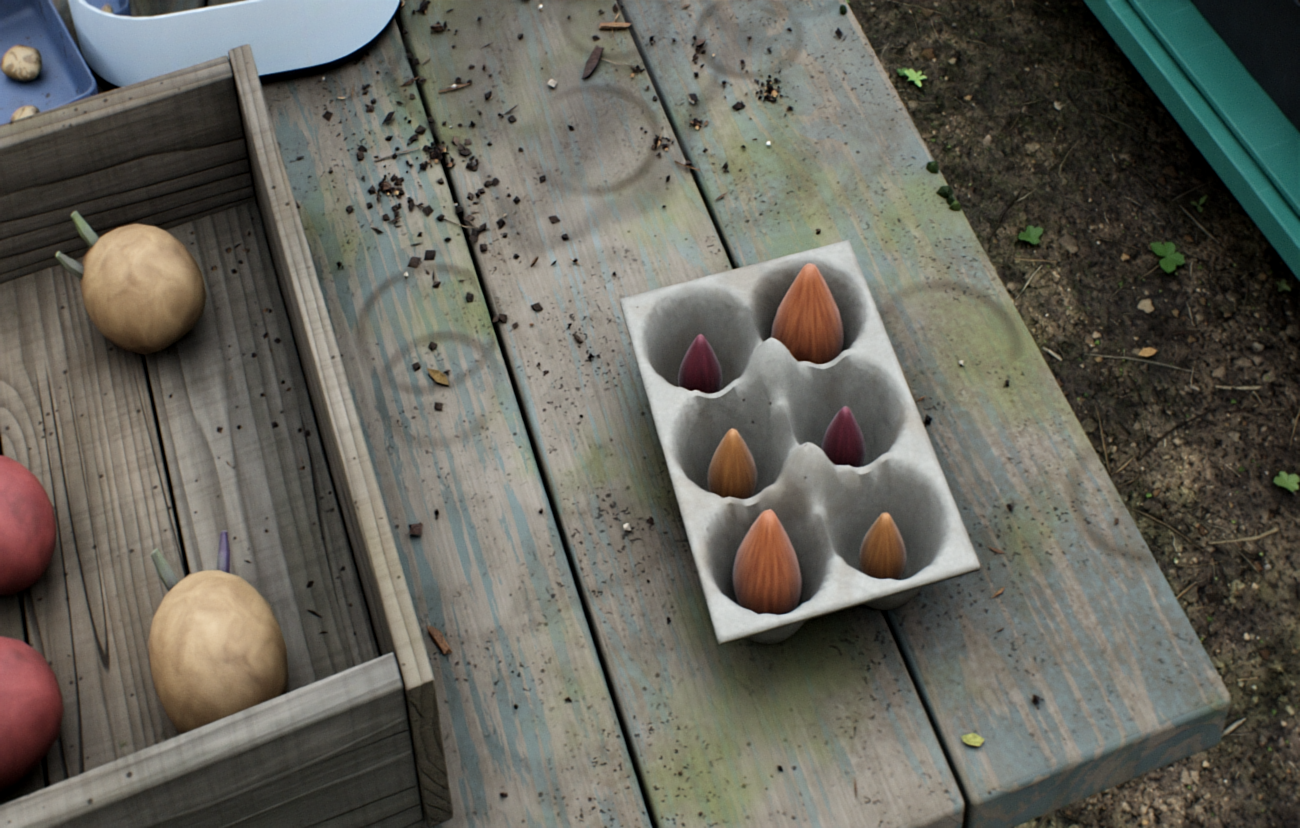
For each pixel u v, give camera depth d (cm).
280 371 77.6
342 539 72.3
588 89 90.9
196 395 77.0
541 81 91.3
